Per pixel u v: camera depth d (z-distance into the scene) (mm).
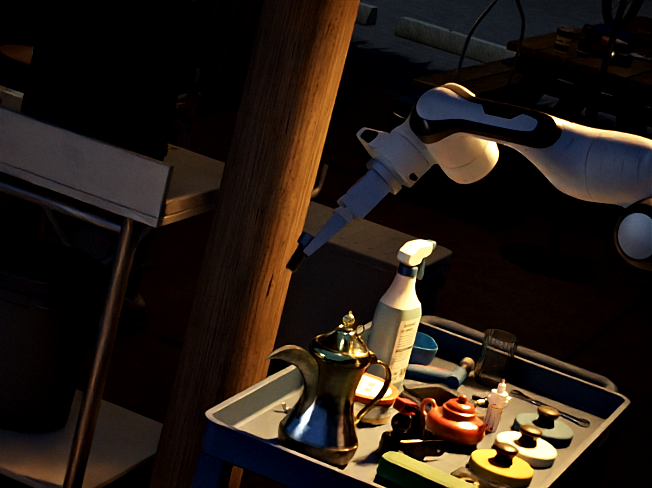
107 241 5667
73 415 4303
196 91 5681
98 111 3780
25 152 3756
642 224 2658
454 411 3173
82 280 4284
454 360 3632
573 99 10029
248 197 3505
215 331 3577
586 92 9995
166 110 3873
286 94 3446
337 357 2900
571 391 3550
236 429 2870
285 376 3178
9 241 4259
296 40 3418
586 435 3407
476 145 2919
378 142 3020
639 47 9512
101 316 3788
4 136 3770
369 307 5672
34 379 4096
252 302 3556
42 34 3817
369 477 2956
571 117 10088
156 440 4282
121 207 3691
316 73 3444
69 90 3778
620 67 8606
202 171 4121
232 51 9074
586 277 7698
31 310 4027
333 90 3492
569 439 3316
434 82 8782
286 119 3459
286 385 3199
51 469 3986
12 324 4050
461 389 3484
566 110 10092
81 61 3759
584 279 7684
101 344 3794
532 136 2796
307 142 3488
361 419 3170
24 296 4021
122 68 3762
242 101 3515
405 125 3015
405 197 8346
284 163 3483
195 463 3641
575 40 9149
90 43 3747
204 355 3594
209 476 2910
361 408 3165
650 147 2738
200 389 3609
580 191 2798
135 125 3816
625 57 8616
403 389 3403
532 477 3107
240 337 3574
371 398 3158
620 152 2745
